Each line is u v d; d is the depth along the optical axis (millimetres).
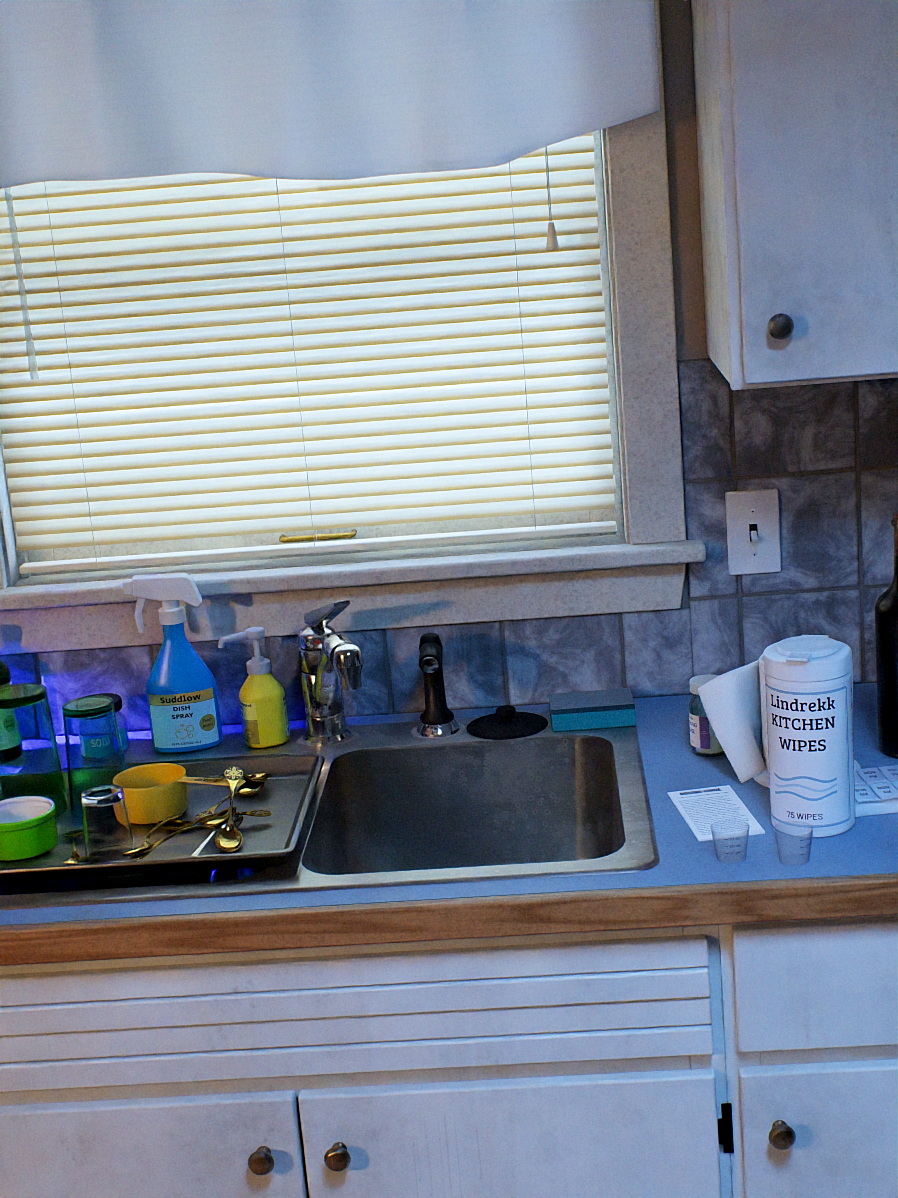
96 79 2192
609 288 2389
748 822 2013
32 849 2075
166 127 2247
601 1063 1958
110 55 2193
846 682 1932
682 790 2131
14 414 2441
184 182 2353
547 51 2211
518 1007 1925
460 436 2423
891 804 2008
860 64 1955
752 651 2454
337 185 2345
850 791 1965
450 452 2429
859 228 1999
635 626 2453
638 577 2429
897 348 2031
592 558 2394
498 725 2387
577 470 2429
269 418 2429
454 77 2174
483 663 2475
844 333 2029
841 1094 1933
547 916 1868
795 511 2403
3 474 2483
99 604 2471
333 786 2314
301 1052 1948
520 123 2221
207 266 2382
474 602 2447
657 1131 1954
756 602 2437
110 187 2359
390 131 2241
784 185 1991
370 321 2389
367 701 2497
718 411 2373
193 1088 1988
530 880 1915
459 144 2195
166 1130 1979
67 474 2463
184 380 2420
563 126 2237
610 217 2326
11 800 2138
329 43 2196
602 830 2352
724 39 1974
